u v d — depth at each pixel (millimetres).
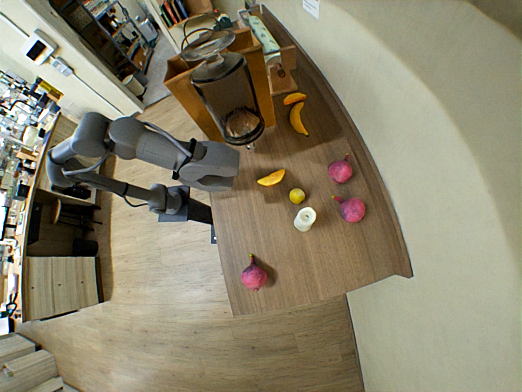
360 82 379
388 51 241
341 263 453
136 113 2161
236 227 538
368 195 491
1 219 766
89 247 1554
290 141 588
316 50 535
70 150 228
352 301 964
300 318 1161
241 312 461
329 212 500
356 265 443
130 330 1330
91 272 1429
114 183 433
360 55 328
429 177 257
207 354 1172
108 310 1434
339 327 1083
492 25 72
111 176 1961
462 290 191
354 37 313
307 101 625
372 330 658
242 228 534
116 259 1592
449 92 162
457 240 206
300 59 685
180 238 1520
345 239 470
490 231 142
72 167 307
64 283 1080
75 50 1014
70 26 1195
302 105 600
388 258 428
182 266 1442
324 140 567
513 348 86
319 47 503
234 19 1376
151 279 1456
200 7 1162
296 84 661
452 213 213
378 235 453
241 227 535
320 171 540
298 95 623
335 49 417
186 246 1488
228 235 535
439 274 253
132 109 2076
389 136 349
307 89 644
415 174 295
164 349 1229
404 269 362
